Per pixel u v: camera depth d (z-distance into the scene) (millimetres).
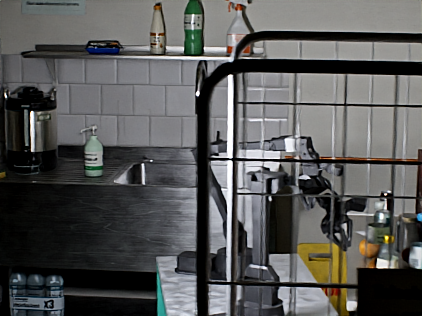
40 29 5080
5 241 4648
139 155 5127
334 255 4701
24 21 5081
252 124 5048
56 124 4883
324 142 5035
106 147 5138
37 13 5064
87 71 5086
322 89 4988
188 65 5027
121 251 4598
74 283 5307
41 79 5118
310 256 5148
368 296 1741
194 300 3233
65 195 4578
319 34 2344
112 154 5141
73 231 4605
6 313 5000
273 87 5003
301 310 3145
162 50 4905
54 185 4568
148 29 5023
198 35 4864
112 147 5134
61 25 5065
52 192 4575
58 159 5135
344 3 4901
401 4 4873
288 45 4966
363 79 4958
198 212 1735
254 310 2910
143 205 4548
